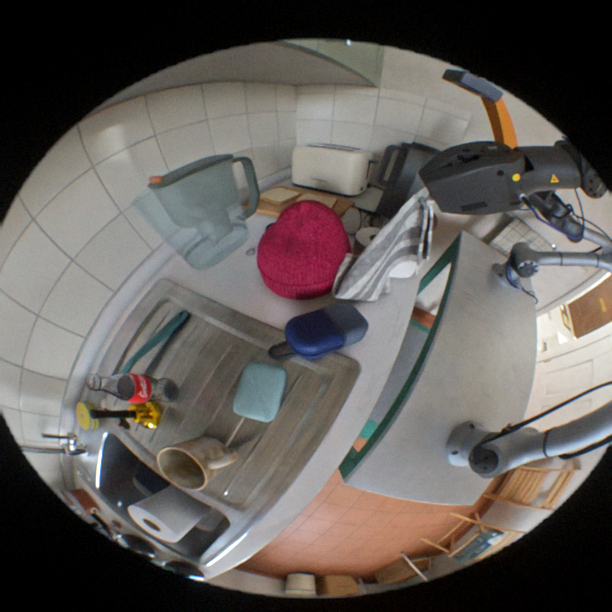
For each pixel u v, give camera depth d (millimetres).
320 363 308
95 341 277
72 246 155
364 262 249
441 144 322
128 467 245
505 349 301
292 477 217
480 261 420
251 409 247
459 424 239
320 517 678
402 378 853
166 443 229
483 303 353
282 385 268
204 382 288
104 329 298
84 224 157
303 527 620
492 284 383
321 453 242
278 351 317
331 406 276
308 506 732
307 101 296
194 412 265
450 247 550
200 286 374
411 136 345
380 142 421
